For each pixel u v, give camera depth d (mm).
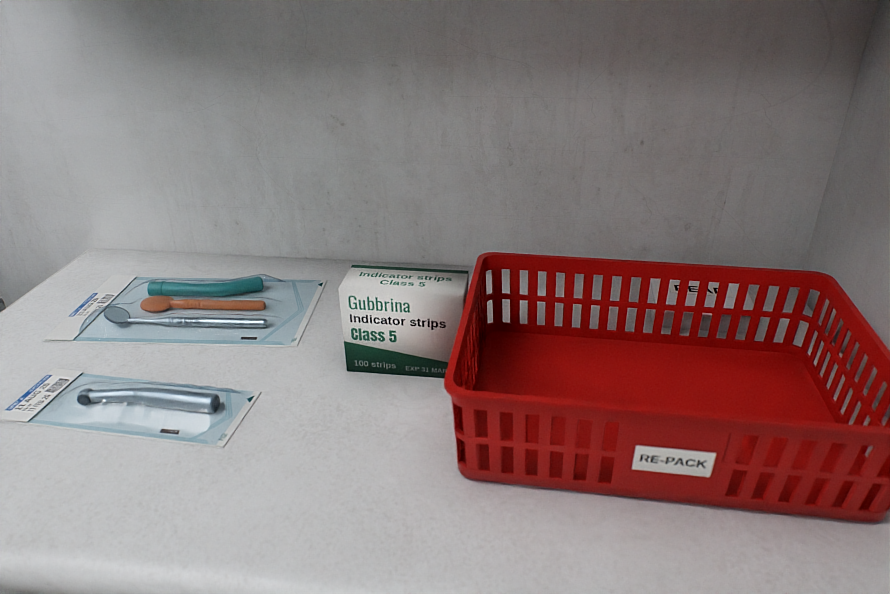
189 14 677
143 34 693
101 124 748
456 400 437
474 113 691
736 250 729
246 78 702
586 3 628
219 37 685
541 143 698
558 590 396
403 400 557
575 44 647
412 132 709
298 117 716
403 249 779
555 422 527
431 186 736
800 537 429
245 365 603
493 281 618
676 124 672
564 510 450
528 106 681
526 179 719
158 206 790
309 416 539
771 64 634
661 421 416
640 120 674
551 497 461
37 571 419
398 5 649
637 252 745
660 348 618
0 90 743
